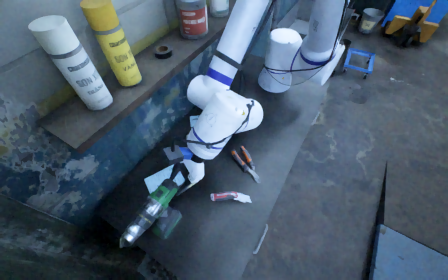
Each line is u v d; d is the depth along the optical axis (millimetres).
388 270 1337
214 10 823
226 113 474
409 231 1481
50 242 695
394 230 1490
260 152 963
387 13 3363
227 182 874
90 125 509
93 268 843
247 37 596
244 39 594
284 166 920
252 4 560
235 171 905
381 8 3271
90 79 470
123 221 781
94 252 925
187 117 1090
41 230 647
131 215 794
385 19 3339
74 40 414
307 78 1031
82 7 426
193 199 831
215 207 812
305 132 1032
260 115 637
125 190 853
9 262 486
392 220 1528
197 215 794
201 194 843
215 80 625
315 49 863
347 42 2627
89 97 495
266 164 925
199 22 705
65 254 775
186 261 704
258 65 1360
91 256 918
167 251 722
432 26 2850
